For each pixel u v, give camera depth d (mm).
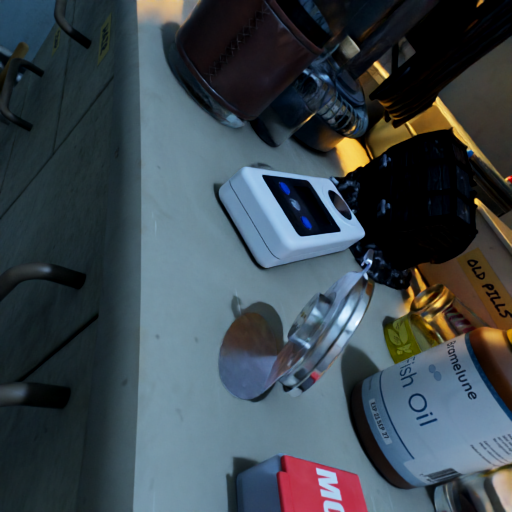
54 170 430
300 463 156
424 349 367
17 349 311
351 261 380
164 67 324
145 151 248
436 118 611
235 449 173
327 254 350
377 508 217
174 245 215
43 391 224
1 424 278
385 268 389
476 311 462
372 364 297
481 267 469
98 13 538
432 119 615
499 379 200
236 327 212
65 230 342
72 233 328
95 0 575
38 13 1266
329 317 172
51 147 473
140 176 233
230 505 158
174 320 186
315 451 206
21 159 555
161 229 215
